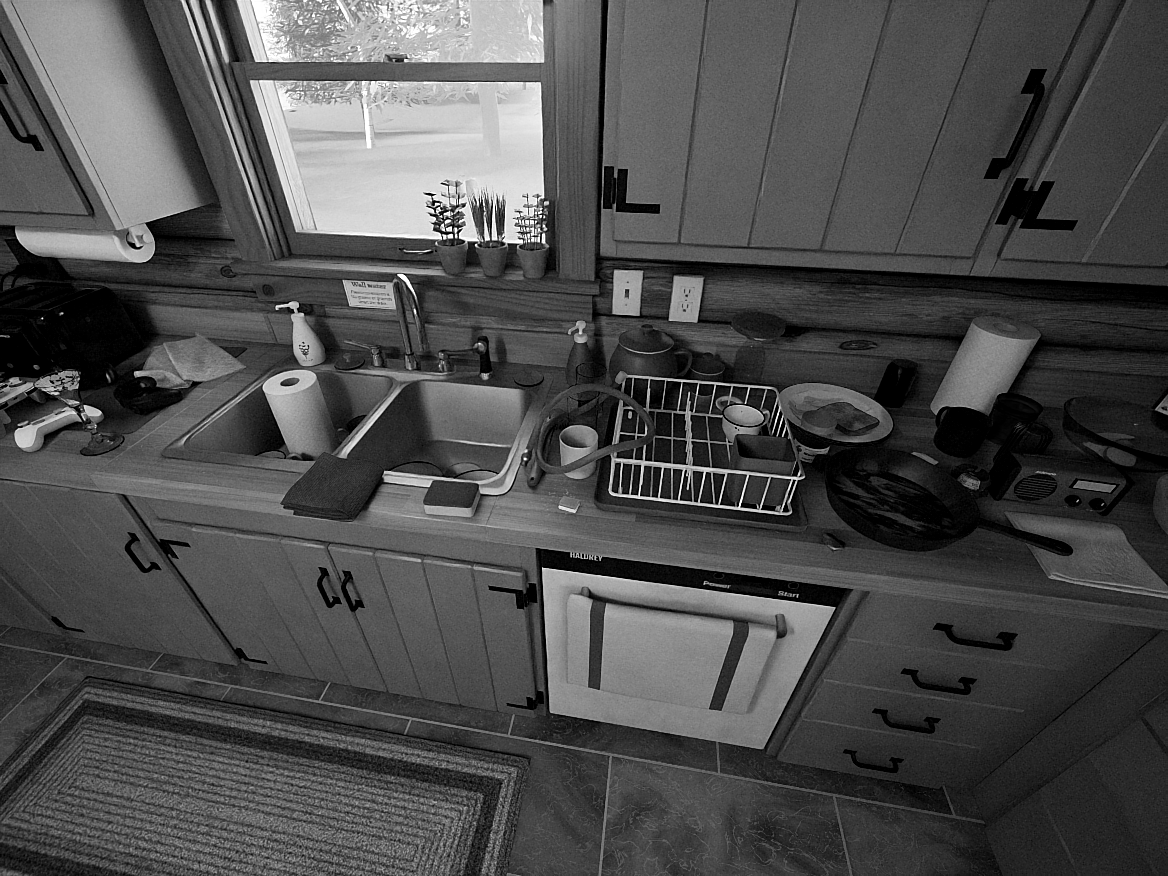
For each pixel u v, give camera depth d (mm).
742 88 749
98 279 1571
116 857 1252
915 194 791
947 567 862
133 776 1395
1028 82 692
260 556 1163
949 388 1195
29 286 1417
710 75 746
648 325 1217
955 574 850
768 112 761
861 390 1326
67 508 1178
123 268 1512
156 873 1227
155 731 1489
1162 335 1159
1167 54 656
